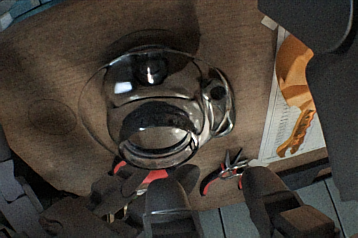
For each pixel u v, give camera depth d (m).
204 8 0.196
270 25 0.213
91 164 0.347
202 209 0.544
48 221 0.152
